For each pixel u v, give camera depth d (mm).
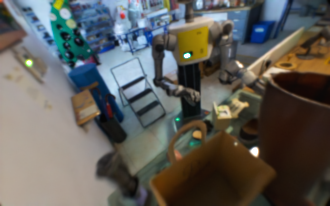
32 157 364
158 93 2676
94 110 974
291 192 348
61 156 498
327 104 258
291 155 275
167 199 447
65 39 4105
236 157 381
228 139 375
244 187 419
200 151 376
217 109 669
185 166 378
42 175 359
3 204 225
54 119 632
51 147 473
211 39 927
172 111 2197
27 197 284
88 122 1009
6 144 314
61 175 432
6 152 301
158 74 1137
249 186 391
